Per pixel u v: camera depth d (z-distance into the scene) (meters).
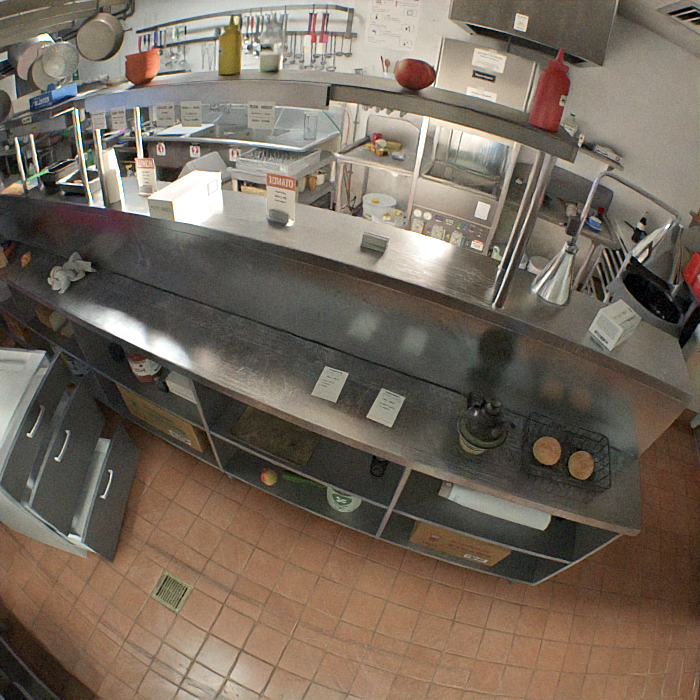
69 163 1.459
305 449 1.476
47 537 1.252
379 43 2.517
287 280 1.163
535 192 0.748
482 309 0.988
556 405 1.102
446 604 1.550
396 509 1.348
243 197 1.293
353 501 1.584
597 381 0.985
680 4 0.788
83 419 1.350
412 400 1.178
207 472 1.883
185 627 1.329
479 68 1.859
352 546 1.719
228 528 1.699
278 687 1.213
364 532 1.606
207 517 1.719
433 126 2.934
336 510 1.661
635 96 1.992
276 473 1.750
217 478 1.869
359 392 1.177
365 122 3.109
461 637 1.436
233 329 1.301
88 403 1.393
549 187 2.873
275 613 1.453
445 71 1.952
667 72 1.680
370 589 1.582
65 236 1.438
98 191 1.342
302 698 1.192
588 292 3.031
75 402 1.288
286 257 1.104
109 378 1.592
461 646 1.405
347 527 1.783
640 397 0.953
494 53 1.748
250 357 1.224
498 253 2.773
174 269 1.312
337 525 1.786
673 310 2.092
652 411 0.963
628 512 0.953
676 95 1.775
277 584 1.549
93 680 1.009
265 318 1.312
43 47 1.068
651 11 1.124
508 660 1.347
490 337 1.037
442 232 2.779
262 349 1.253
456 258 1.133
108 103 0.820
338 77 0.788
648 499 1.967
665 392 0.901
